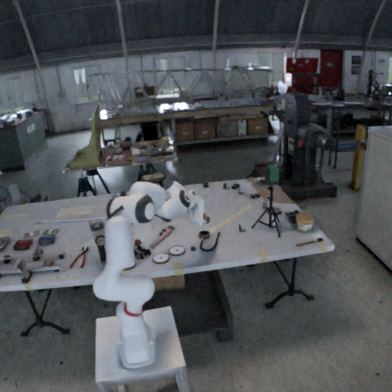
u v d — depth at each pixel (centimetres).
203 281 260.5
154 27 796.1
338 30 864.7
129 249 124.5
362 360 189.1
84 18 738.5
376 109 983.1
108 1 710.1
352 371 182.7
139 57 888.4
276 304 248.9
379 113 779.6
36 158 691.0
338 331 215.8
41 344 219.1
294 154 401.4
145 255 192.4
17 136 594.6
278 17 816.9
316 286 263.7
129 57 884.3
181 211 165.2
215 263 183.4
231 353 208.6
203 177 514.2
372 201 283.0
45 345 218.3
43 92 885.2
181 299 242.2
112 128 924.3
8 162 611.2
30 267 181.7
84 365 202.6
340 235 332.8
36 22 716.9
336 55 976.4
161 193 143.3
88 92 911.7
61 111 915.7
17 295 271.4
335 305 240.5
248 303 252.8
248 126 650.5
